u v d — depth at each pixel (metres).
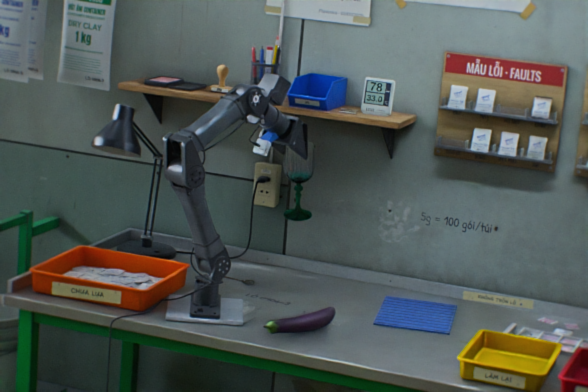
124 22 4.162
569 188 3.793
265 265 4.106
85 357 4.408
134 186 4.245
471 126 3.844
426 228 3.951
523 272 3.877
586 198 3.782
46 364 4.462
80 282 3.615
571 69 3.736
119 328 3.533
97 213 4.304
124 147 3.785
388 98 3.824
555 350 3.395
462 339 3.584
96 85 4.116
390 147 3.916
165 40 4.126
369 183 3.986
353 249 4.037
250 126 4.081
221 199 4.153
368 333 3.568
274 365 3.441
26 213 4.169
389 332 3.590
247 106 3.539
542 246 3.846
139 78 4.176
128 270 3.882
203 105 4.120
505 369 3.241
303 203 4.066
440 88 3.867
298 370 3.421
